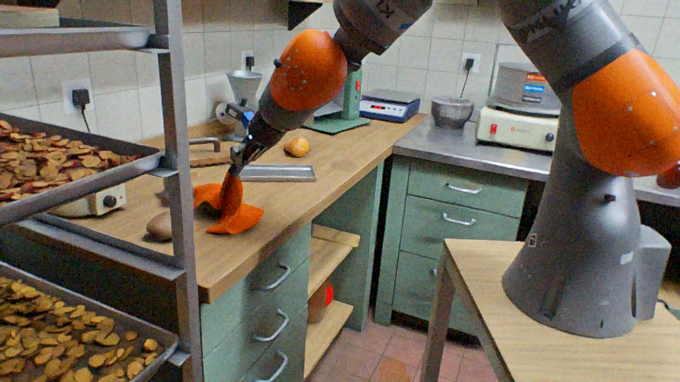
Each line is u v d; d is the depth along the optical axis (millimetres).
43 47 468
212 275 836
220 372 947
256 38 1834
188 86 1532
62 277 984
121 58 1265
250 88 1564
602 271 768
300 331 1318
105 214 1036
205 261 879
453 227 1753
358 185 1759
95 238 793
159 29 596
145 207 1083
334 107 1944
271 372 1188
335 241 1758
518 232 2016
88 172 600
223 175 1311
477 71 2129
